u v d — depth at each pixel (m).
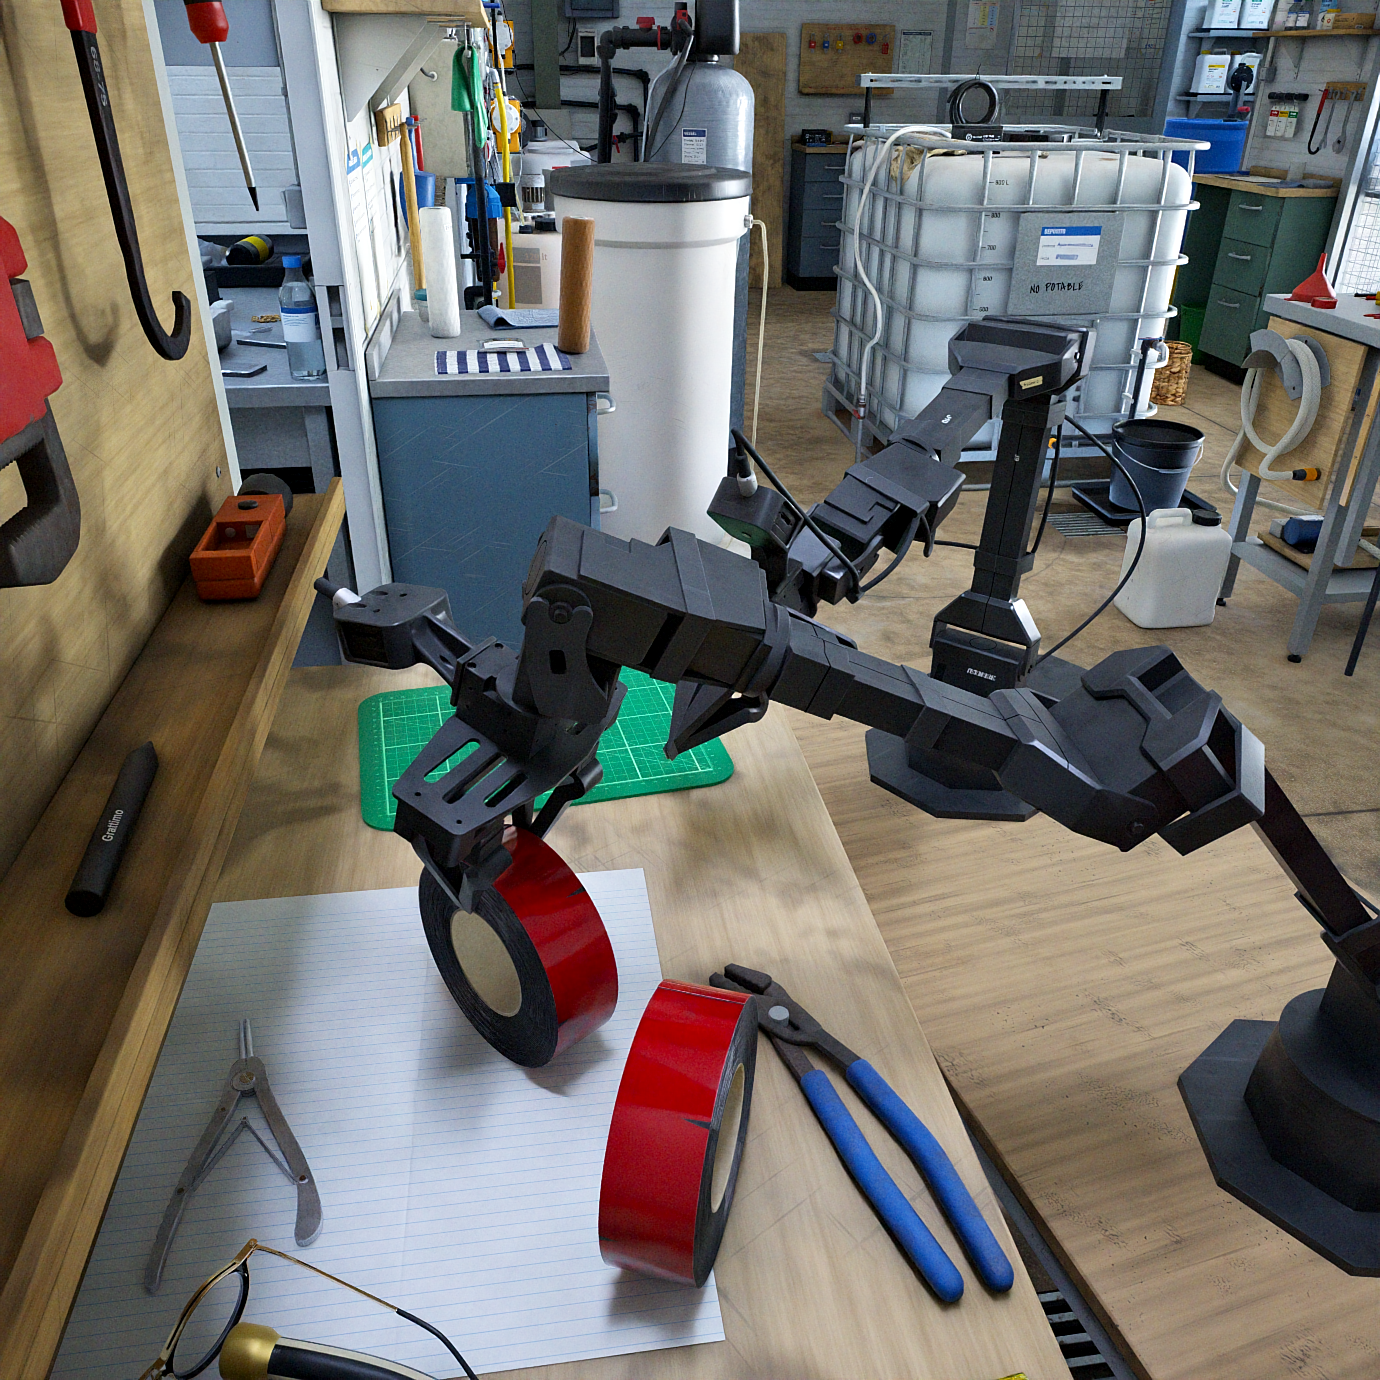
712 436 3.471
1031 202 3.745
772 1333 0.528
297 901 0.794
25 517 0.458
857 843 1.075
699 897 0.803
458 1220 0.577
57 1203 0.358
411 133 2.692
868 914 0.789
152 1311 0.534
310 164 1.818
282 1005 0.707
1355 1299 0.682
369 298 2.167
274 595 0.796
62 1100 0.410
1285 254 5.300
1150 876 1.037
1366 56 5.043
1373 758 2.601
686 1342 0.524
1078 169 3.720
